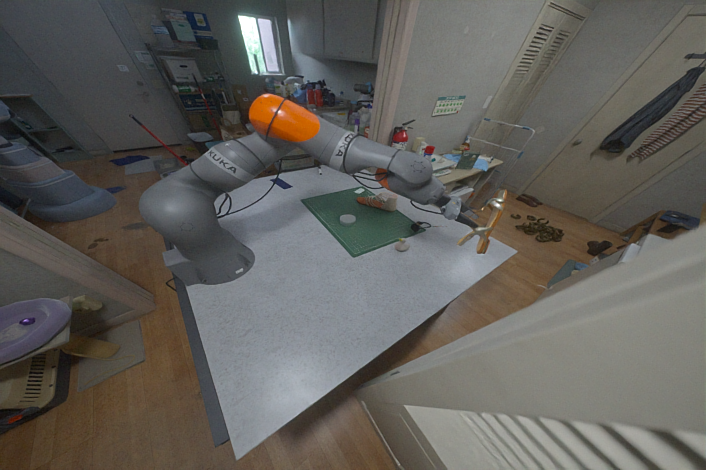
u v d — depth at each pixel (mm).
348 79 3052
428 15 1118
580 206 2642
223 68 3380
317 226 1115
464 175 1757
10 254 848
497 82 1868
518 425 172
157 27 2562
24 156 1780
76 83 2710
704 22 1602
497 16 1372
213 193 663
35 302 910
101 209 2202
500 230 2392
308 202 1280
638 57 1860
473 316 1561
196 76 2996
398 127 1480
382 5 1928
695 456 92
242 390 566
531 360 128
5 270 874
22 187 1855
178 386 1144
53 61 2514
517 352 135
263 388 572
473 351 177
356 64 2827
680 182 2011
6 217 824
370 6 2012
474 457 257
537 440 152
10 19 2212
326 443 1010
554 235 2272
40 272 947
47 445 954
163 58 2792
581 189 2561
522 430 170
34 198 1965
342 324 720
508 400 160
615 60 1959
